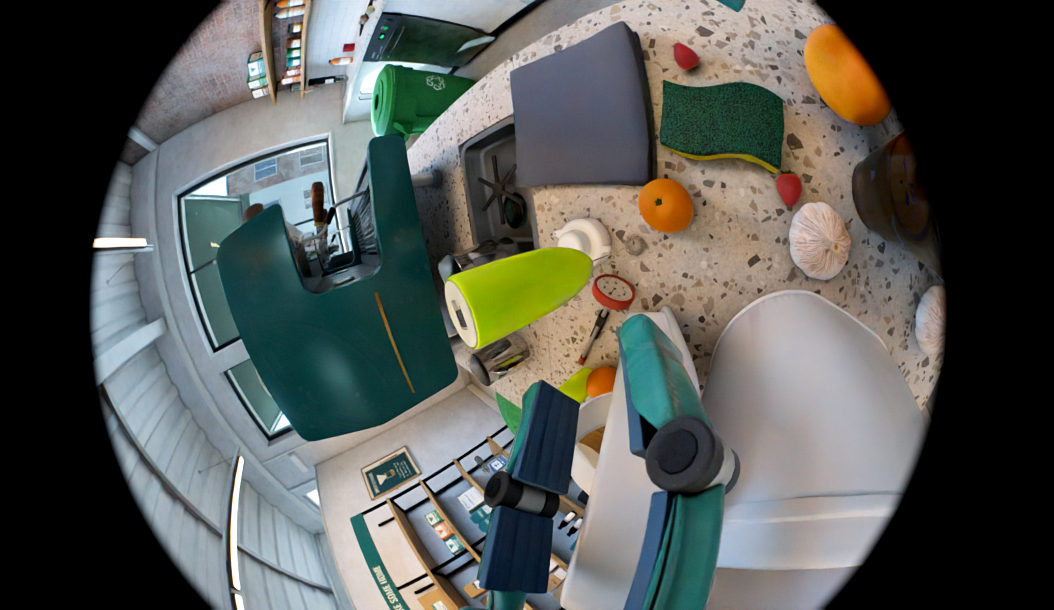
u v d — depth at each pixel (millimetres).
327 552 1552
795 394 53
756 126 84
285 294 271
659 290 231
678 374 52
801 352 67
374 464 2089
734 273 163
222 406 1094
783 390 61
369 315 383
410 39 788
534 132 247
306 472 1826
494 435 2153
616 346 299
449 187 461
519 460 73
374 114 1146
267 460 1452
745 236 144
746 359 107
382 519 1474
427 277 448
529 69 206
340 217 1863
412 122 1207
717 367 146
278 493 1475
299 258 366
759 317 128
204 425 852
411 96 1030
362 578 849
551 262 132
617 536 51
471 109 327
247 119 784
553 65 182
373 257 610
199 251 1015
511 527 56
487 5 622
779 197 106
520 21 818
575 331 346
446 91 1162
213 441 910
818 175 66
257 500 1141
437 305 475
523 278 118
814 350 60
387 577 797
